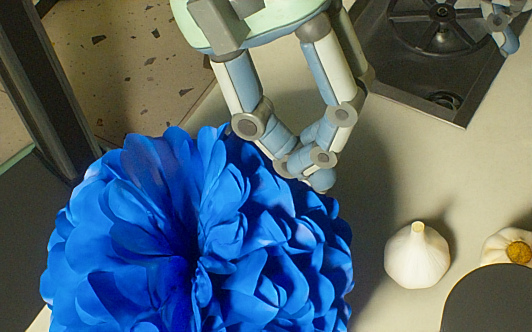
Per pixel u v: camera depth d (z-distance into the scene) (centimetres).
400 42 97.6
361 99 47.8
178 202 71.6
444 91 97.0
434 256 77.3
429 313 78.7
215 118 93.3
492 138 88.2
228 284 63.2
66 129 158.2
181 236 69.7
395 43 101.7
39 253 161.6
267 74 95.8
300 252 62.4
